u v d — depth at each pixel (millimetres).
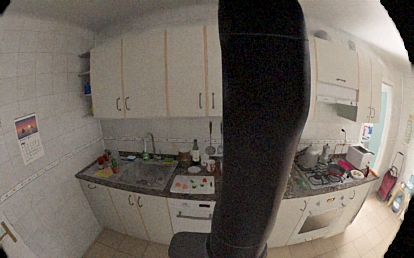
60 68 1013
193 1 1083
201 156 1549
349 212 967
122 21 1303
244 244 71
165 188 1179
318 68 907
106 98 1242
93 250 1175
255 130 53
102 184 1199
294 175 1217
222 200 72
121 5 970
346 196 921
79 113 1359
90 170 1389
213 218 86
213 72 1063
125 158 1698
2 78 397
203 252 278
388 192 943
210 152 1527
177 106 1172
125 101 1176
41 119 870
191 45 1026
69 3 629
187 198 1080
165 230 1286
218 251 84
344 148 1334
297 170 1290
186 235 330
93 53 1137
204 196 1078
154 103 1191
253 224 65
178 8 1204
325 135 1348
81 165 1378
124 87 1189
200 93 1107
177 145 1633
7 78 449
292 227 1087
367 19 453
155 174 1610
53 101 994
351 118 1007
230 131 59
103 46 1107
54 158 1014
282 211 1044
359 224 998
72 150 1260
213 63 1044
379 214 867
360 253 581
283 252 1168
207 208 1115
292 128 50
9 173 493
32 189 704
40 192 787
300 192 977
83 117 1385
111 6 937
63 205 1028
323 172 1132
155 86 1151
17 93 582
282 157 54
